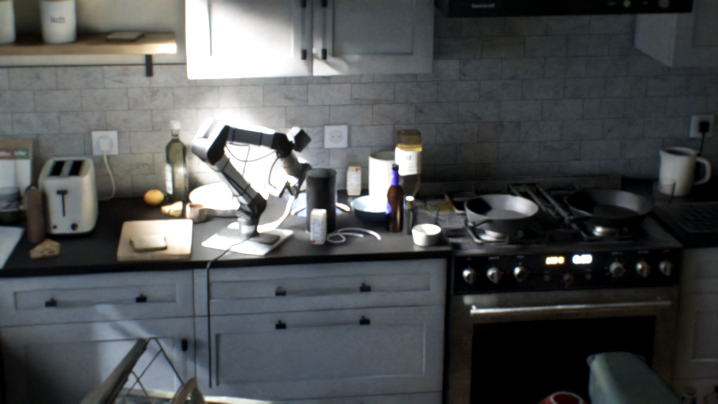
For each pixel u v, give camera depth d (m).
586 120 4.496
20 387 3.859
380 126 4.394
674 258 4.009
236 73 3.911
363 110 4.366
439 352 4.027
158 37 4.107
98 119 4.244
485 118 4.440
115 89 4.220
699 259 4.052
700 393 4.211
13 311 3.779
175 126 4.194
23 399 3.873
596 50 4.418
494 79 4.400
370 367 4.017
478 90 4.403
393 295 3.941
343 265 3.884
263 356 3.951
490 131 4.458
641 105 4.508
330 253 3.850
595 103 4.481
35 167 4.266
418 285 3.950
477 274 3.930
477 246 3.961
